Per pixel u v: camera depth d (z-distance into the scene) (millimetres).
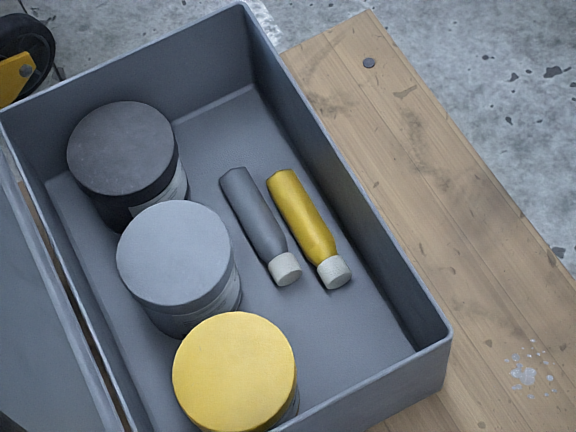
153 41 699
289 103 713
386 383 590
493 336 687
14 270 584
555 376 671
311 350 691
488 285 704
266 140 774
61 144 745
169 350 701
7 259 584
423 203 739
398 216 736
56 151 749
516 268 708
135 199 683
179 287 637
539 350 680
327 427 609
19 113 694
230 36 735
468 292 703
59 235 689
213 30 720
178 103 772
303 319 702
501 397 667
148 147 689
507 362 678
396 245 609
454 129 766
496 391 670
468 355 683
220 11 706
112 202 685
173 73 738
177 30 702
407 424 665
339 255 704
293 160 763
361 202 641
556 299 695
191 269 642
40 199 683
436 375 631
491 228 724
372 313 699
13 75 1809
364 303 703
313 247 703
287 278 701
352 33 817
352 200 664
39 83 1896
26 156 734
